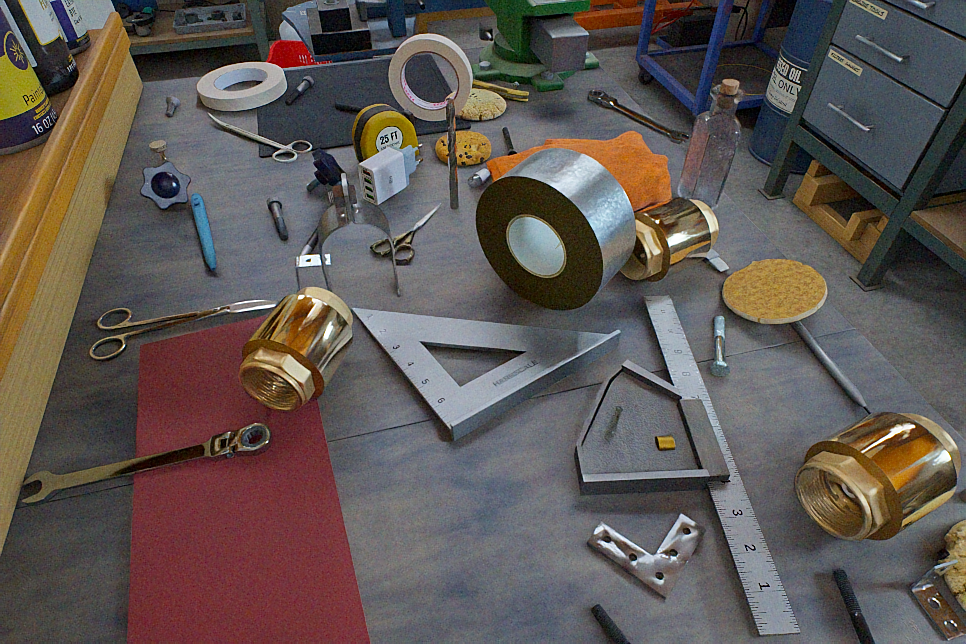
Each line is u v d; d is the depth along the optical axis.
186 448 0.469
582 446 0.465
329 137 0.826
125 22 3.059
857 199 2.306
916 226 1.730
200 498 0.445
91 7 0.731
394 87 0.830
